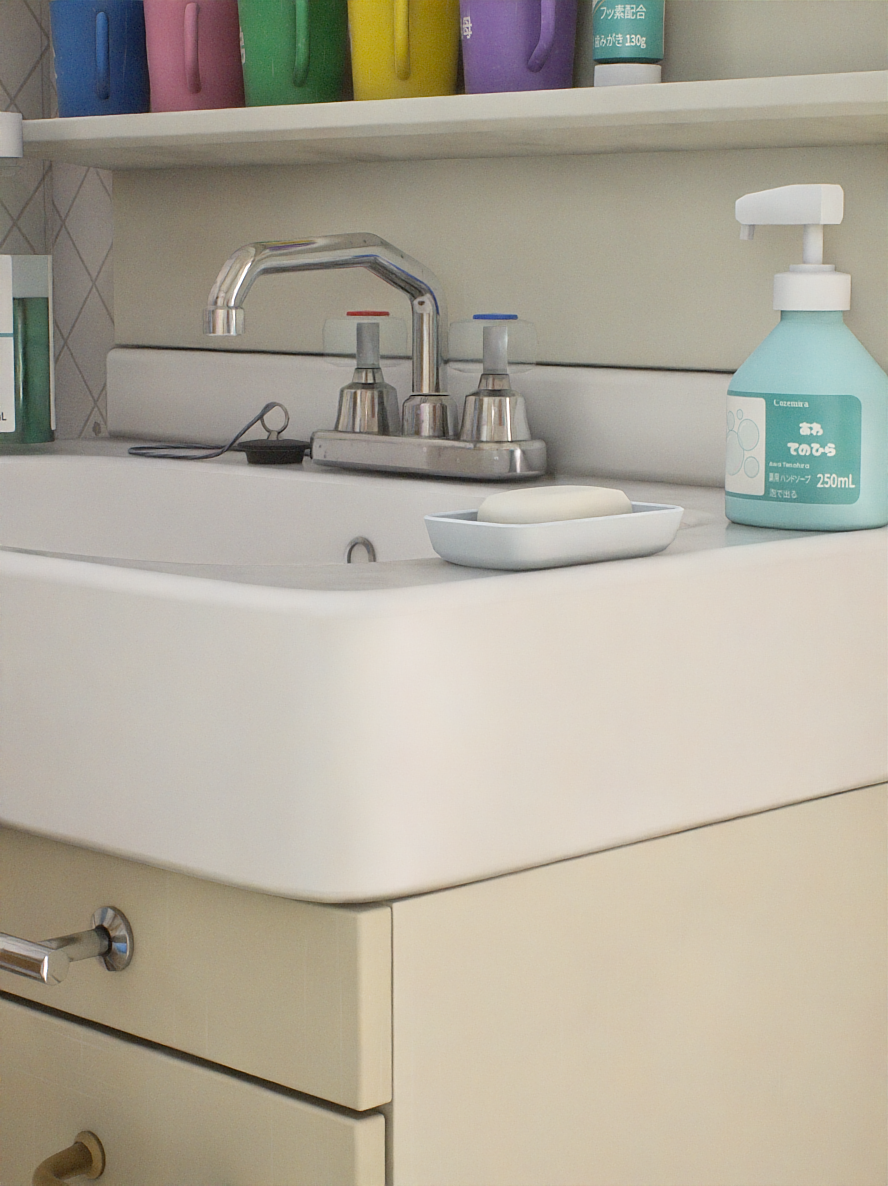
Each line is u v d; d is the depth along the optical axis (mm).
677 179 1443
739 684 1130
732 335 1426
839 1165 1225
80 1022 1125
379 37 1494
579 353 1506
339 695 978
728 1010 1153
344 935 992
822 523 1201
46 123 1685
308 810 986
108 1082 1107
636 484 1445
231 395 1709
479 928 1033
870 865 1220
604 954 1089
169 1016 1073
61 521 1638
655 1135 1124
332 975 999
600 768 1070
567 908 1069
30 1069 1147
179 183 1745
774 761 1153
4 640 1104
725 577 1116
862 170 1355
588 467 1494
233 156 1645
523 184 1525
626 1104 1108
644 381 1459
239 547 1554
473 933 1031
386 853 991
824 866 1194
